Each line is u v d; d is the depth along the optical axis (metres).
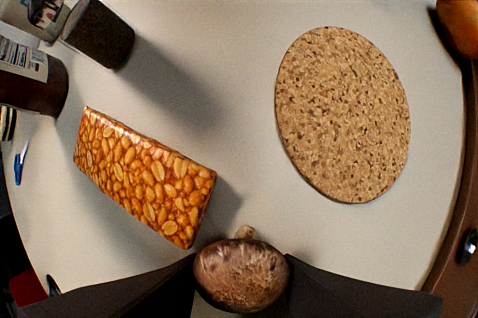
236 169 0.093
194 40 0.094
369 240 0.079
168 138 0.100
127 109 0.105
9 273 0.547
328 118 0.077
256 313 0.095
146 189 0.087
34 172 0.146
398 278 0.073
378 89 0.069
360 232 0.081
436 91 0.059
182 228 0.084
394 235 0.075
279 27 0.084
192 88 0.096
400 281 0.073
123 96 0.106
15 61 0.052
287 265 0.068
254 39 0.088
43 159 0.137
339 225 0.083
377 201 0.078
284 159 0.088
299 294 0.059
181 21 0.096
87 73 0.115
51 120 0.130
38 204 0.146
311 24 0.080
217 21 0.091
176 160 0.084
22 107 0.077
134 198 0.089
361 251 0.081
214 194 0.096
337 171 0.078
